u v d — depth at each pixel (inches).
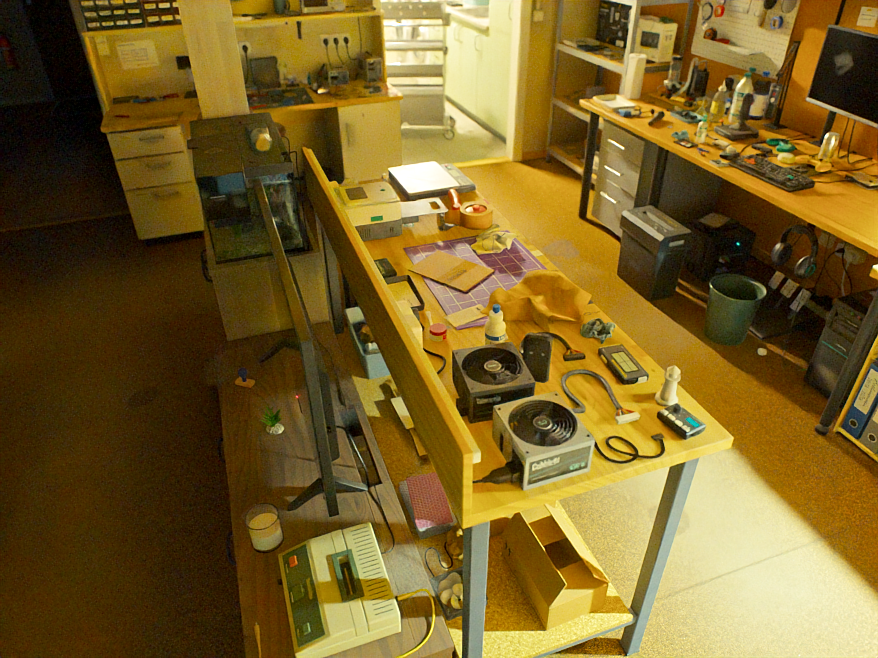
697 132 122.09
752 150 118.64
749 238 131.39
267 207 68.72
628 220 129.41
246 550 59.86
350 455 69.80
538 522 70.09
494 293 66.77
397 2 190.01
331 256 99.41
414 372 49.88
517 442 46.05
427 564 70.51
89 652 71.12
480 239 78.60
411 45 208.21
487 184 182.79
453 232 82.08
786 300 124.06
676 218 148.14
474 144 211.76
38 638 72.53
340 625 50.57
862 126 115.00
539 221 161.96
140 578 78.83
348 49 164.52
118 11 135.15
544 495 46.43
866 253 118.91
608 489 89.51
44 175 194.39
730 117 132.83
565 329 63.67
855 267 122.06
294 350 57.94
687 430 50.30
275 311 89.42
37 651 71.27
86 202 176.54
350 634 50.52
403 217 80.70
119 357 116.81
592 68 190.14
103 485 91.42
